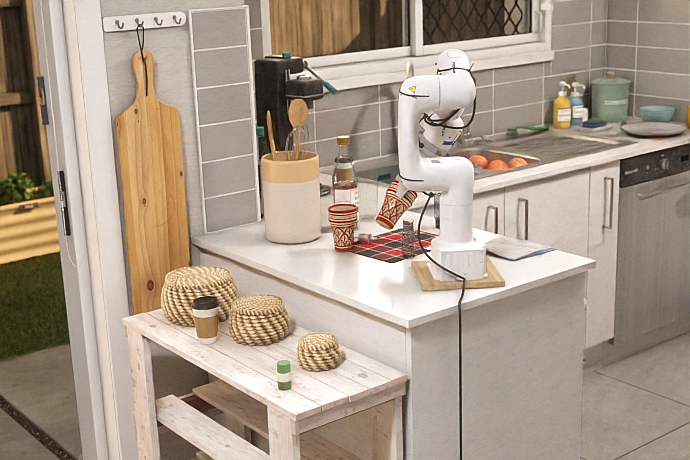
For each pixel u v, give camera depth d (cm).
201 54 291.7
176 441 312.0
